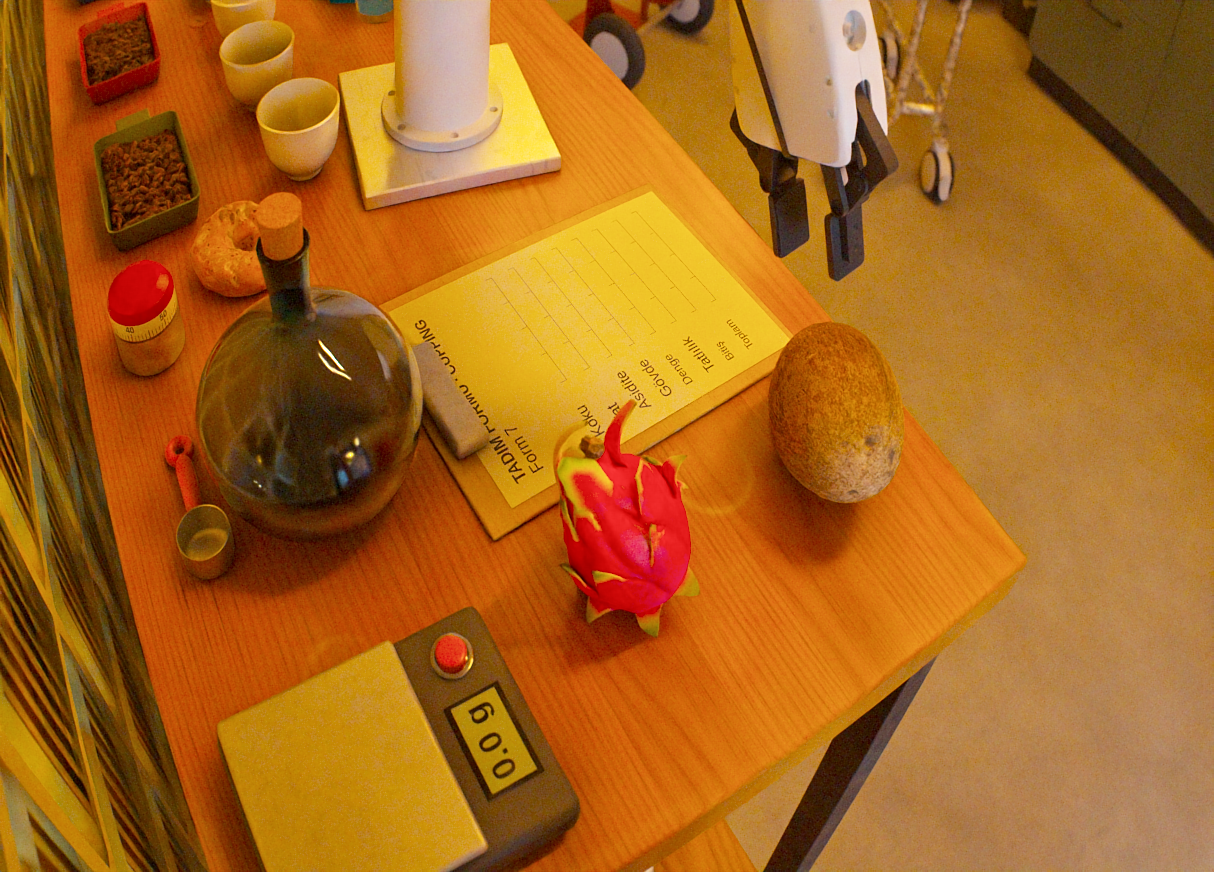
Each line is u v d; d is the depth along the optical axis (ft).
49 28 3.432
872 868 4.775
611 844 1.823
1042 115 9.774
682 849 3.837
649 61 9.267
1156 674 5.649
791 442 2.255
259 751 1.684
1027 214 8.565
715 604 2.196
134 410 2.308
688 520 2.331
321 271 2.697
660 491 2.009
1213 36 7.833
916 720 5.354
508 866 1.767
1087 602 5.970
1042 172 9.059
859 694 2.089
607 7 8.588
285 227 1.798
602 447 1.946
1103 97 9.262
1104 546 6.275
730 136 8.637
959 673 5.571
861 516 2.394
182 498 2.171
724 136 8.626
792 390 2.267
